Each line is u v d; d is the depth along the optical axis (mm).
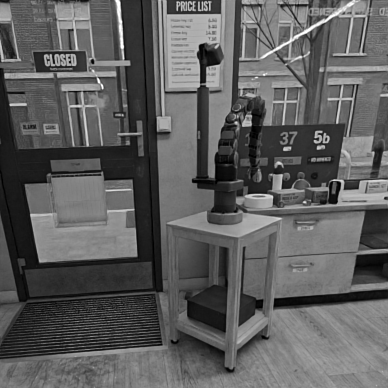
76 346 1776
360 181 2185
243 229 1400
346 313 2014
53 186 2045
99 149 1996
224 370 1566
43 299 2310
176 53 1836
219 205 1486
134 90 1899
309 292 2041
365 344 1719
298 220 1860
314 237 1908
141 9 1762
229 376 1526
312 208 1827
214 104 1955
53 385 1508
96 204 2111
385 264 2224
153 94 1905
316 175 2200
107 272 2291
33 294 2298
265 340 1780
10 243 2141
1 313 2151
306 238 1905
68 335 1876
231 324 1454
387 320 1926
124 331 1897
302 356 1644
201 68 1345
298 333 1831
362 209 1858
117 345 1772
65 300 2283
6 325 2010
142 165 2054
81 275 2281
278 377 1510
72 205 2099
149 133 1979
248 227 1427
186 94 1922
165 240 2236
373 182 2142
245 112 1460
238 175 2152
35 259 2217
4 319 2078
